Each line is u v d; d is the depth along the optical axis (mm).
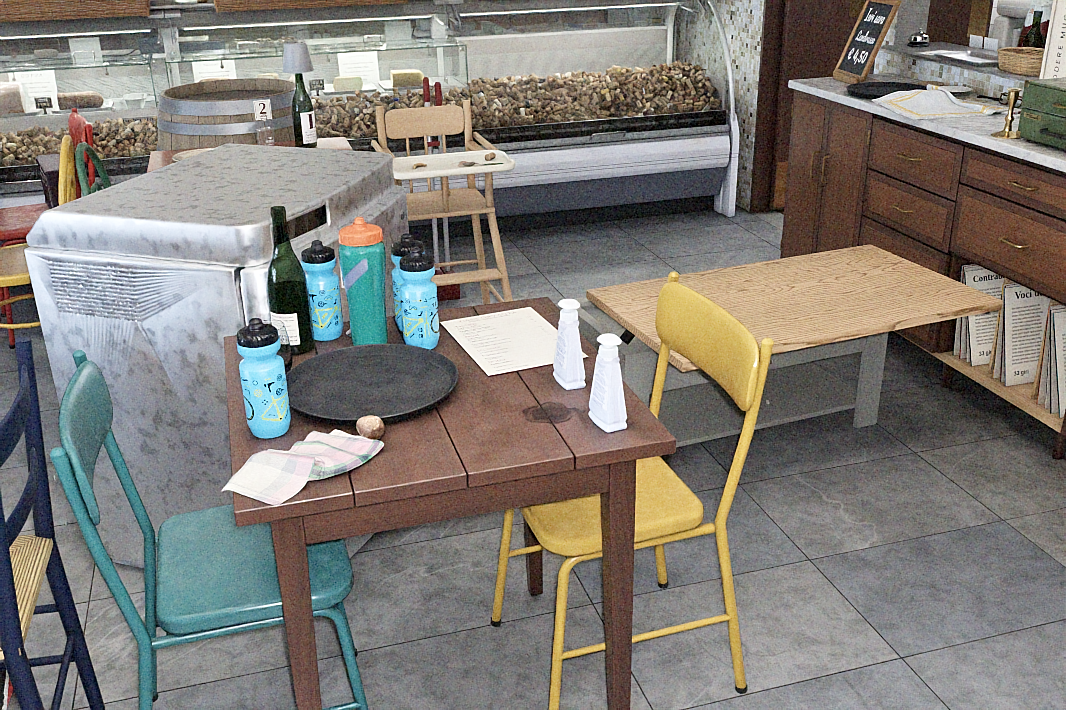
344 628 1896
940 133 3322
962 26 4460
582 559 2010
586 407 1840
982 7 4447
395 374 1973
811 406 3307
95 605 2579
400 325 2165
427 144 3916
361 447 1710
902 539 2771
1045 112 2979
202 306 2271
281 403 1739
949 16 4427
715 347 2102
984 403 3491
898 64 4234
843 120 3860
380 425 1742
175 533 2024
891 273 3048
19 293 4691
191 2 4990
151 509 2576
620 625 1917
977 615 2474
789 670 2312
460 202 3815
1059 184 2892
